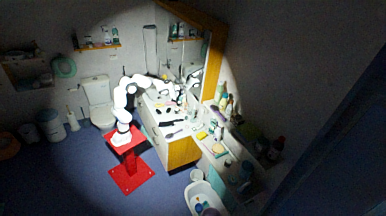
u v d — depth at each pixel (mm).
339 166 1095
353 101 956
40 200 2126
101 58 2693
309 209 1341
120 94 1687
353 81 824
